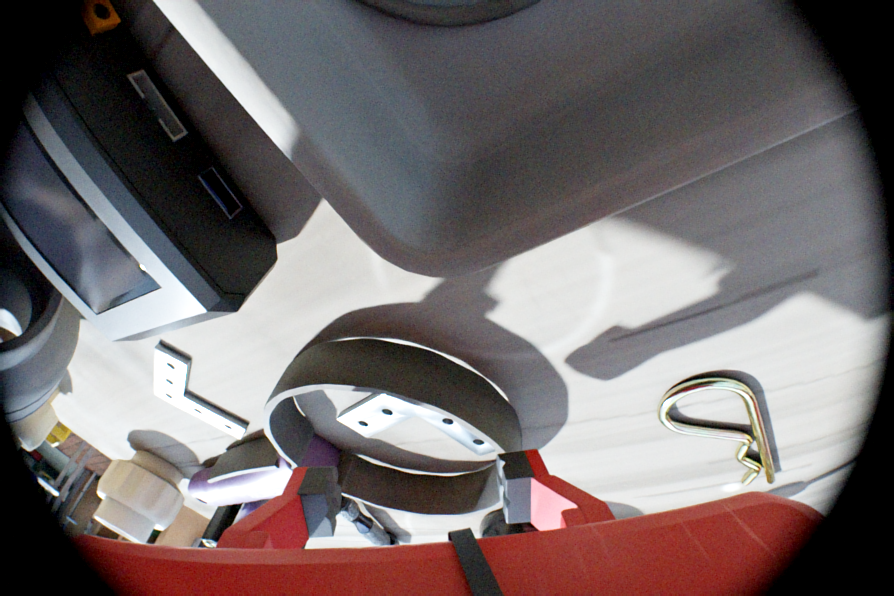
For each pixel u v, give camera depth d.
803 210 0.091
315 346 0.160
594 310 0.125
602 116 0.074
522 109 0.087
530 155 0.082
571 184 0.072
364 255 0.129
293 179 0.116
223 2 0.064
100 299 0.112
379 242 0.086
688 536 0.081
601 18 0.074
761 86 0.056
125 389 0.244
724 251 0.103
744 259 0.103
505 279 0.124
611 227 0.106
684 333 0.124
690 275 0.110
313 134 0.075
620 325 0.127
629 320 0.125
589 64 0.079
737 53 0.061
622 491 0.196
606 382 0.145
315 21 0.076
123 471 0.293
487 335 0.141
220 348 0.183
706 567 0.072
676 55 0.069
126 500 0.281
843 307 0.105
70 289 0.113
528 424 0.172
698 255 0.105
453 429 0.178
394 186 0.086
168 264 0.095
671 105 0.066
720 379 0.130
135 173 0.088
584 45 0.078
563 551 0.082
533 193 0.077
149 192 0.090
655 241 0.106
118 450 0.348
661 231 0.103
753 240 0.099
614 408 0.154
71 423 0.341
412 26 0.082
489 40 0.081
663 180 0.066
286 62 0.072
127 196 0.086
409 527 0.291
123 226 0.089
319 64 0.076
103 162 0.081
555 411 0.162
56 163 0.081
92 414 0.300
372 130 0.084
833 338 0.112
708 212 0.097
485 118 0.090
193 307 0.104
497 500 0.175
